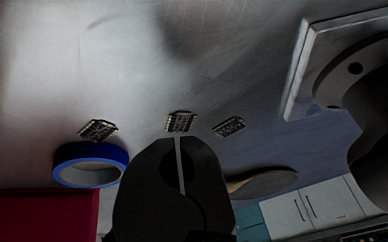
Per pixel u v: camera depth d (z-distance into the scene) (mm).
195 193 131
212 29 197
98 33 185
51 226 353
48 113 248
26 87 217
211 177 142
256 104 291
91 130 279
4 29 171
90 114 260
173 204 125
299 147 410
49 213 363
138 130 297
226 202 124
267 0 184
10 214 347
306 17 201
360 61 217
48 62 199
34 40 181
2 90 215
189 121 294
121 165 314
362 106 221
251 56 227
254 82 258
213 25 194
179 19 185
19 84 213
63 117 257
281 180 508
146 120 283
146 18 181
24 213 353
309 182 584
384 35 208
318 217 1801
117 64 211
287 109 298
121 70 217
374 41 209
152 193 134
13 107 234
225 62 228
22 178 351
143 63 215
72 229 360
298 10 195
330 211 1774
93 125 271
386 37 207
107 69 214
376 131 208
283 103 298
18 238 332
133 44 197
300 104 284
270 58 233
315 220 1803
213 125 314
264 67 242
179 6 177
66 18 172
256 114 308
